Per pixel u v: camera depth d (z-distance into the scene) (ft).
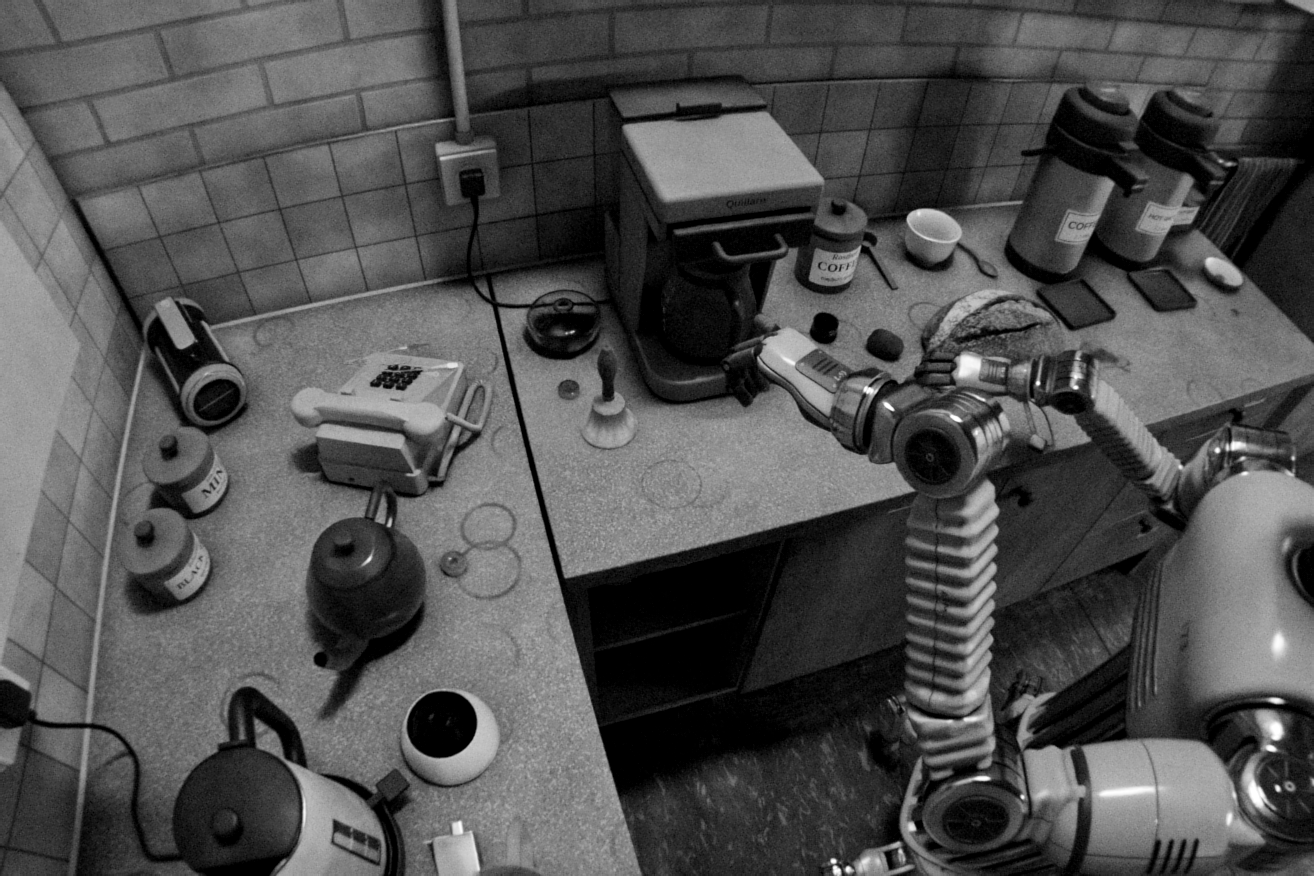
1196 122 3.849
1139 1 4.053
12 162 2.636
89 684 2.587
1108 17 4.099
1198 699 2.048
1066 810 1.851
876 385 1.820
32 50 2.596
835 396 1.864
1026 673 5.155
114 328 3.453
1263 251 6.250
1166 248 4.969
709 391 3.704
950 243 4.326
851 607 4.699
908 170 4.633
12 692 1.848
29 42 2.572
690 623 4.386
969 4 3.829
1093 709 3.051
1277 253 6.103
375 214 3.784
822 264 4.159
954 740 1.886
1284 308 6.158
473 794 2.519
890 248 4.646
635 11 3.413
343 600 2.595
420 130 3.518
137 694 2.608
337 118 3.349
